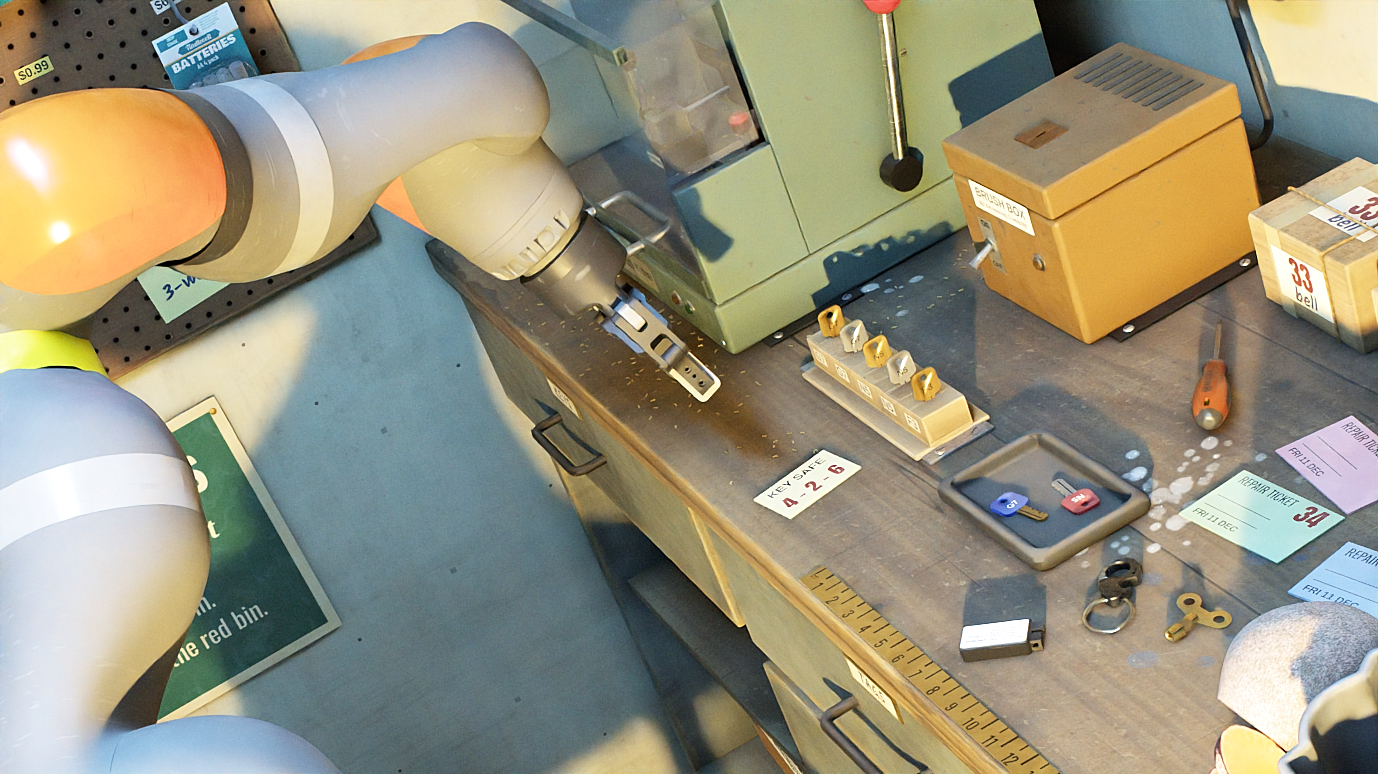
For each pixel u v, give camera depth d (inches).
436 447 104.66
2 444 53.11
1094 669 60.16
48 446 52.49
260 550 103.60
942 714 61.14
